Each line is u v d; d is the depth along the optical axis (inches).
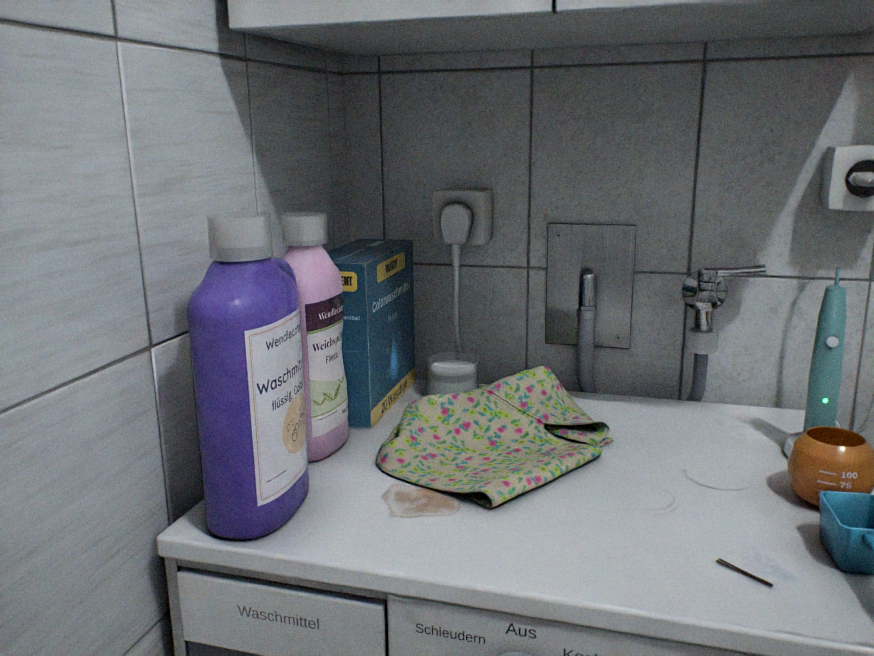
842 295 29.13
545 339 40.46
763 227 36.35
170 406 27.58
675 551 24.46
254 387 24.15
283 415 25.52
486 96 38.50
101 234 23.68
